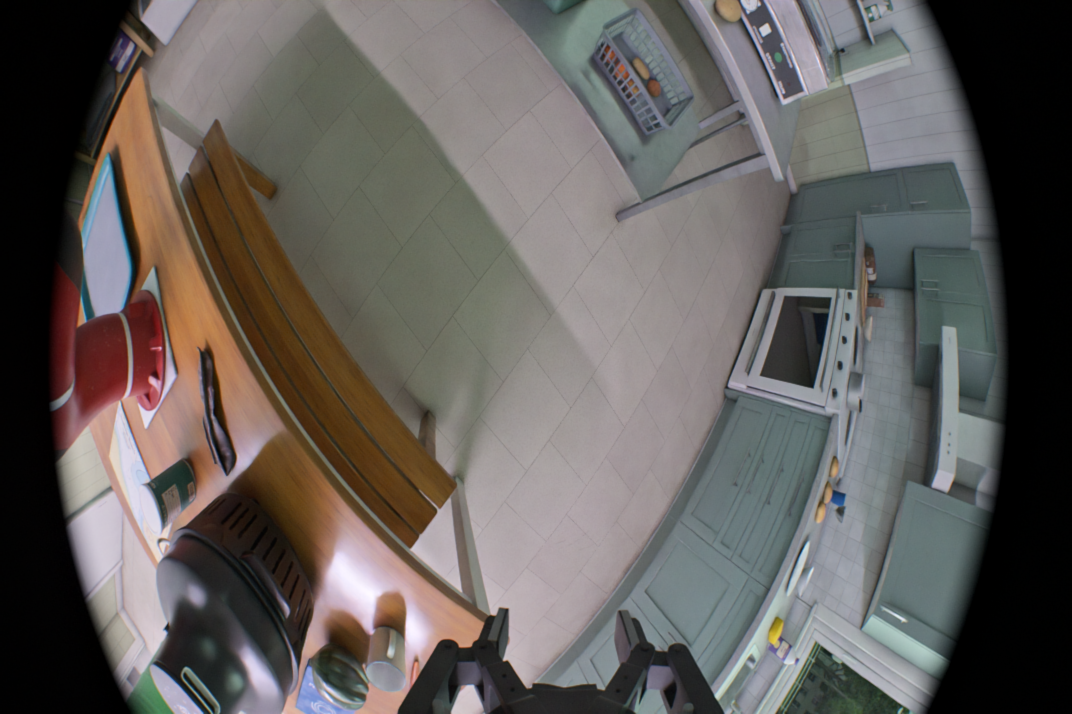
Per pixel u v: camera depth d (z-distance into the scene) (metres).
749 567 0.977
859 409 0.764
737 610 0.901
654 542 1.599
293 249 0.930
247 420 0.353
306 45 0.801
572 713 0.084
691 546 1.323
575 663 1.356
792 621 0.889
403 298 1.110
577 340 1.354
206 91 0.584
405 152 1.051
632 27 0.998
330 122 0.919
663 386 1.545
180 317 0.275
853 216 1.176
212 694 0.096
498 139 1.166
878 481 0.762
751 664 0.891
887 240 0.927
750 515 1.128
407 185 1.070
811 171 1.700
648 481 1.574
